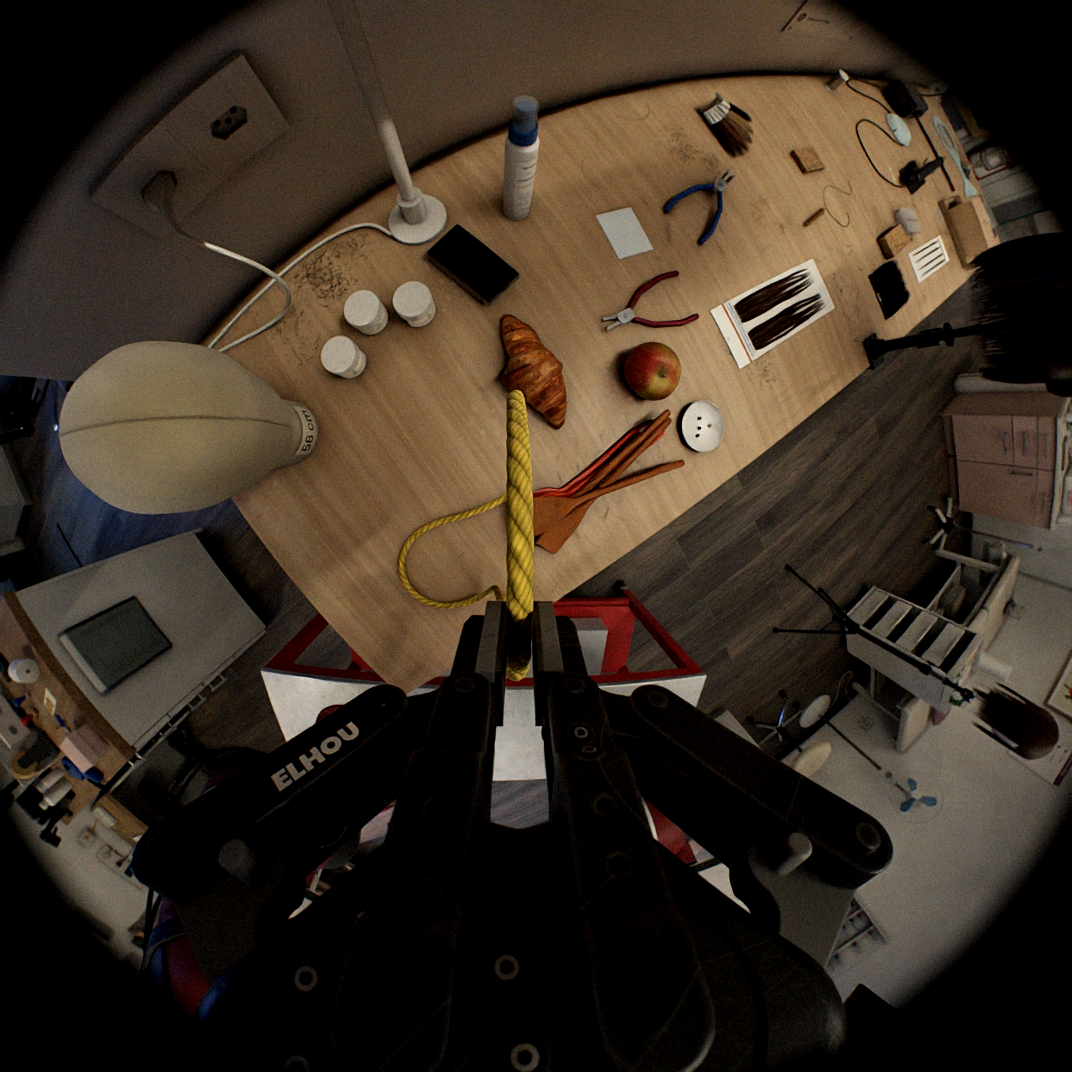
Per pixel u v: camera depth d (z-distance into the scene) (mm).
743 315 403
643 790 63
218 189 172
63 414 109
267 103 124
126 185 97
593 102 296
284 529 402
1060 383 142
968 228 336
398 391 382
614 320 392
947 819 906
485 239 346
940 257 404
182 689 742
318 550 416
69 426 110
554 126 305
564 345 393
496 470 422
